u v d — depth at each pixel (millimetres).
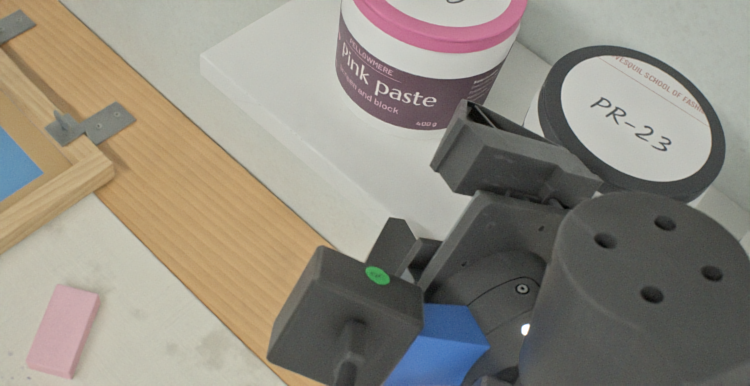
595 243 223
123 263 900
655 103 421
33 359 792
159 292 886
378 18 432
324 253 270
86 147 946
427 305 288
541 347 233
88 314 833
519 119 528
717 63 471
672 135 408
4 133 973
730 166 507
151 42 1003
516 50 568
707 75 481
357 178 478
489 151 310
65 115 964
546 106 406
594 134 399
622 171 387
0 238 855
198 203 965
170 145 1010
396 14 429
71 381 807
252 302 898
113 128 1006
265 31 539
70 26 1106
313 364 272
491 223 305
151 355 840
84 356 826
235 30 844
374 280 270
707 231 229
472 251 310
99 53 1084
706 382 186
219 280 908
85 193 932
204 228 946
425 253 326
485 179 319
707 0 452
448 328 283
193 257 920
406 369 279
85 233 915
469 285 309
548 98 410
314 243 958
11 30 1079
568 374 223
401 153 494
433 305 290
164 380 826
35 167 951
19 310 844
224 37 868
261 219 966
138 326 858
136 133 1013
